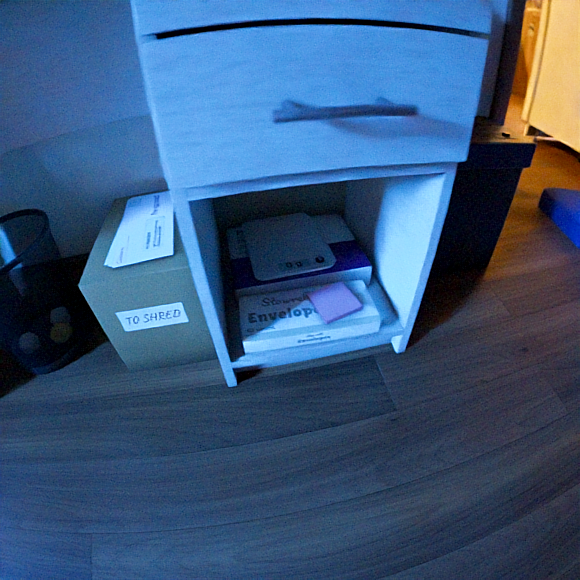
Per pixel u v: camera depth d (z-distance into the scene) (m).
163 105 0.279
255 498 0.479
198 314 0.588
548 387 0.585
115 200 0.703
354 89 0.305
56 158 0.656
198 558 0.407
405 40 0.278
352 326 0.593
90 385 0.631
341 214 0.876
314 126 0.324
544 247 0.931
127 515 0.448
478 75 0.310
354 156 0.355
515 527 0.404
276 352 0.598
